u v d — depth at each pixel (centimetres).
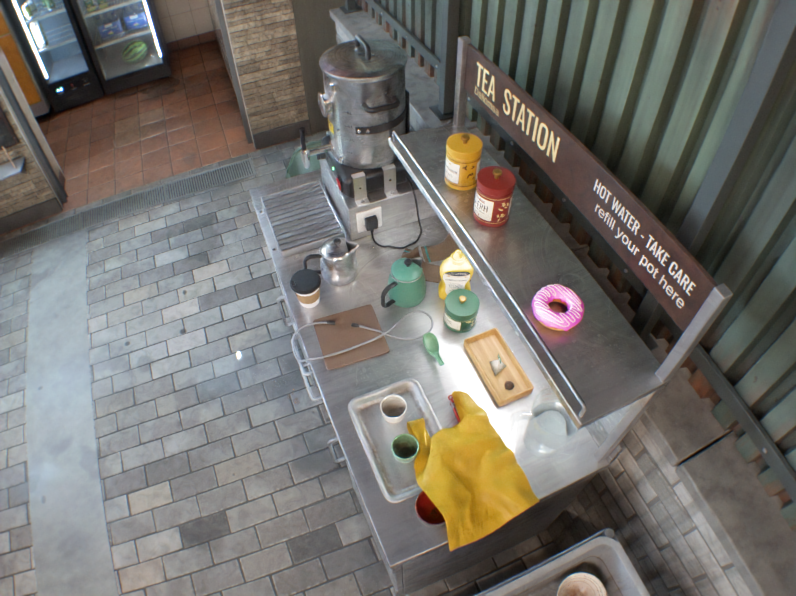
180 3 425.0
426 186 127.9
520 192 126.5
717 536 96.7
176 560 191.2
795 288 79.0
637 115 102.7
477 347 148.4
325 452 221.1
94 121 386.3
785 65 63.6
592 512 155.7
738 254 89.4
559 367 92.8
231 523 201.6
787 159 72.7
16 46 333.4
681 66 88.6
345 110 146.0
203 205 317.8
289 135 354.0
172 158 349.1
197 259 289.9
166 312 267.2
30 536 192.2
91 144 365.9
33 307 269.6
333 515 204.5
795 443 88.5
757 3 68.3
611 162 117.6
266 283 278.7
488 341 149.6
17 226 309.8
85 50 367.9
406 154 135.8
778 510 95.8
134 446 221.4
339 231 173.2
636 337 100.4
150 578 186.1
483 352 147.4
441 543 116.3
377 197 167.2
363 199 166.1
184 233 303.3
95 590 180.9
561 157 104.7
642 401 101.8
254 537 198.5
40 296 274.5
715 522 96.5
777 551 90.4
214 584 186.2
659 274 88.1
